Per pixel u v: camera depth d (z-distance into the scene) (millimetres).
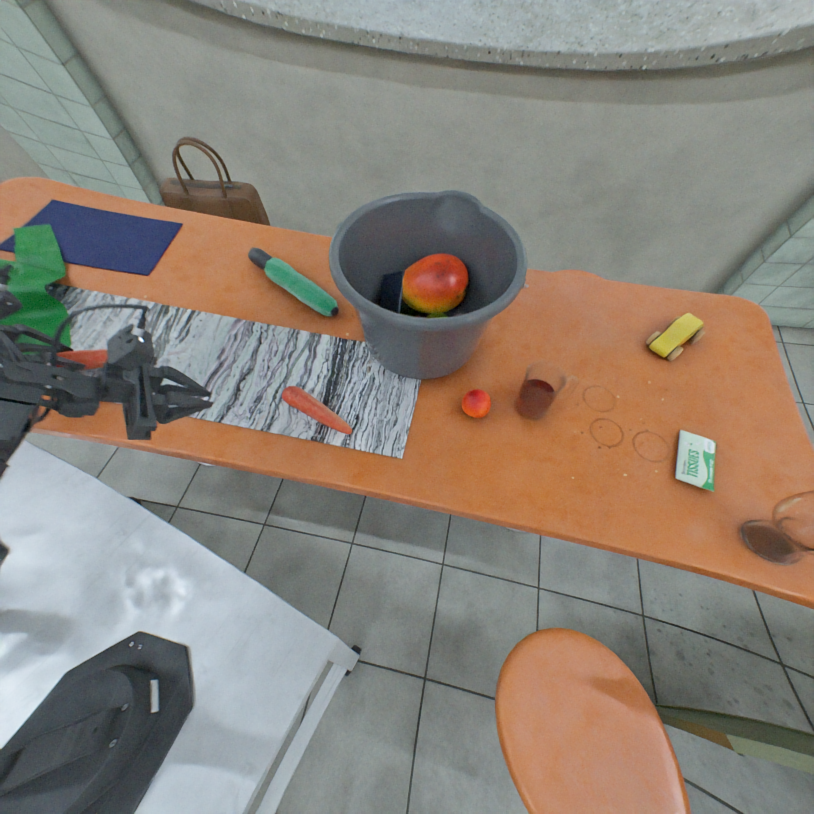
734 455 864
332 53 1600
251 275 1096
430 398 917
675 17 1449
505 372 956
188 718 760
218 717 759
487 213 862
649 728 900
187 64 1756
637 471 841
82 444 1667
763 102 1520
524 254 796
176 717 754
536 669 932
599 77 1503
